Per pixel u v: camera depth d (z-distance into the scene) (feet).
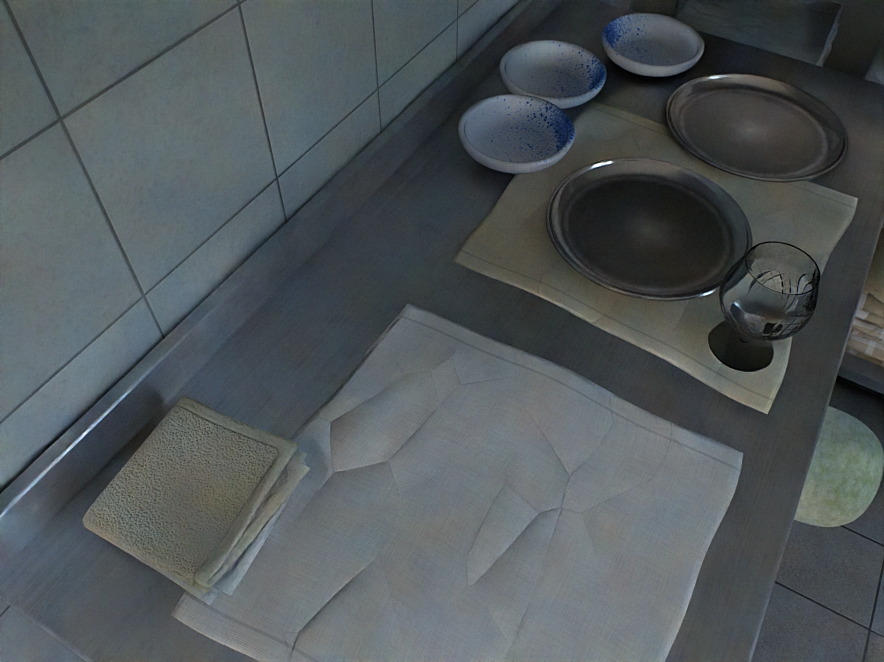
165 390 2.480
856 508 4.853
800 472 2.416
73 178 1.898
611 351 2.708
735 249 3.031
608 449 2.450
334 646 2.041
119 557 2.185
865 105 3.720
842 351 2.736
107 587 2.129
